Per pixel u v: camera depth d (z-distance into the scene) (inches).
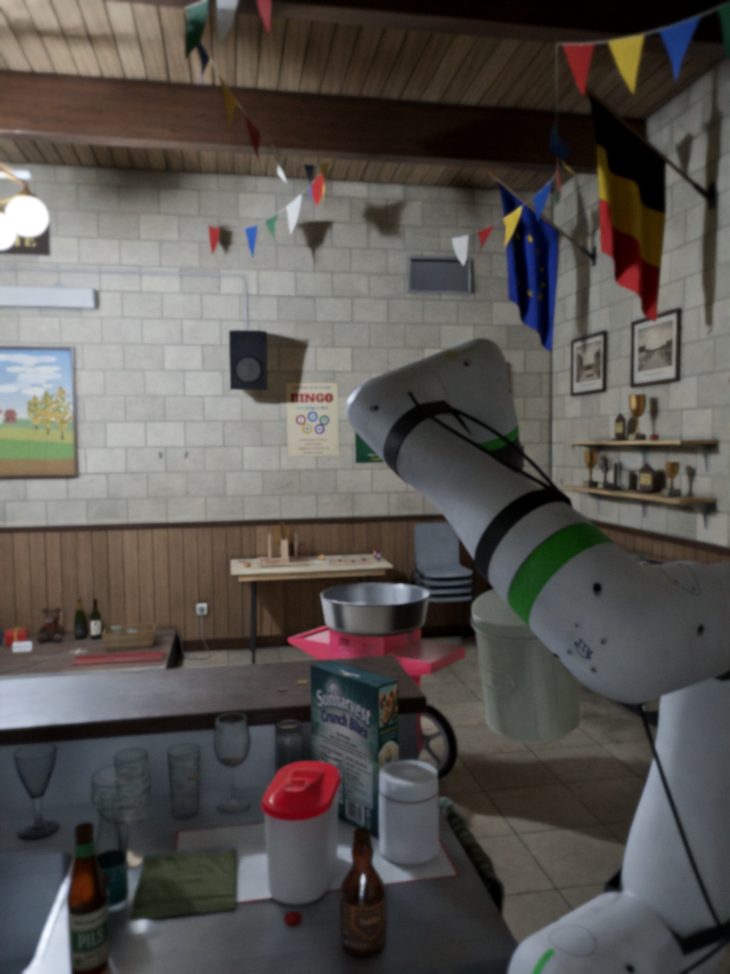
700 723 31.88
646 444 197.12
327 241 237.30
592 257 222.20
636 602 26.61
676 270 182.66
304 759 65.83
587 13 127.85
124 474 230.26
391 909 47.82
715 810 32.35
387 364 243.42
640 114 191.45
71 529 227.68
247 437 236.48
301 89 176.00
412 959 43.17
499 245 247.85
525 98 181.81
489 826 127.09
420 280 243.13
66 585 228.83
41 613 227.97
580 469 234.84
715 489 169.89
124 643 210.17
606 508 219.21
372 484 244.95
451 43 156.59
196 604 236.44
